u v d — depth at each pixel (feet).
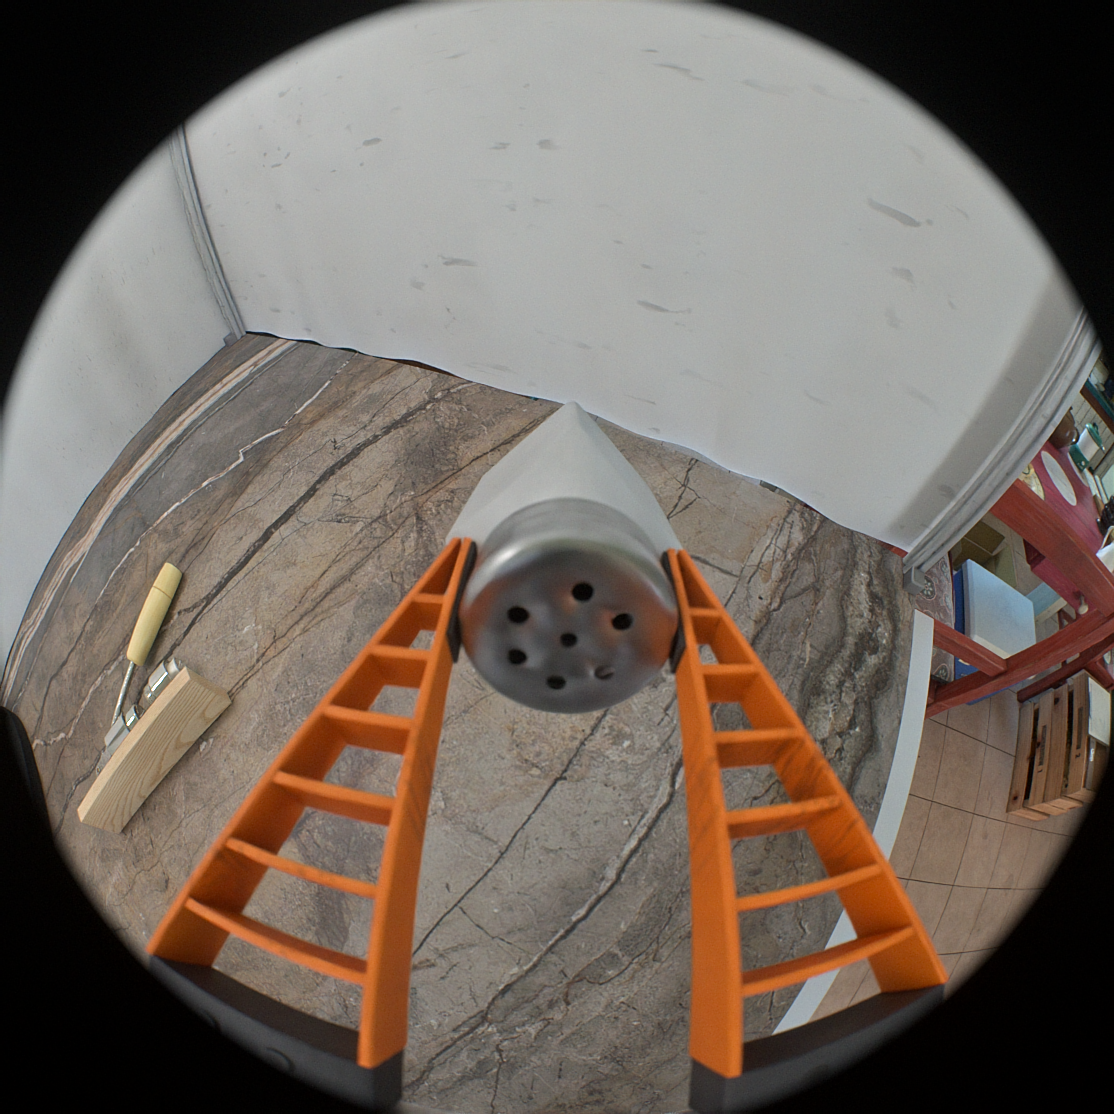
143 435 1.563
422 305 1.387
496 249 1.072
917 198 0.462
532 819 0.879
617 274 1.014
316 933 0.687
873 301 0.733
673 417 1.336
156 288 1.268
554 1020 0.616
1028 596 3.149
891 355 0.798
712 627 0.285
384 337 1.589
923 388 0.791
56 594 1.088
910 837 2.854
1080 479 2.094
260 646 1.056
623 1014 0.623
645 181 0.756
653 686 1.034
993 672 1.609
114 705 0.905
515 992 0.657
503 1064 0.531
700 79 0.473
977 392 0.702
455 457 1.385
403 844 0.170
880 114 0.342
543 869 0.821
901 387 0.835
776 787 0.899
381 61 0.556
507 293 1.196
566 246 1.008
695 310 1.006
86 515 1.312
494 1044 0.568
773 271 0.810
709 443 1.349
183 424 1.565
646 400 1.316
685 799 0.898
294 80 0.578
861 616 1.117
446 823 0.867
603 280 1.051
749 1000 0.612
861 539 1.251
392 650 0.245
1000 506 0.980
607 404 1.417
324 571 1.177
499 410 1.495
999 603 2.889
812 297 0.808
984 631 2.756
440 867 0.813
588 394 1.426
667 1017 0.610
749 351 1.021
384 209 1.079
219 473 1.384
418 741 0.204
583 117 0.662
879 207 0.542
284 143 0.848
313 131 0.791
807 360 0.955
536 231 0.992
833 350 0.897
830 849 0.185
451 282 1.231
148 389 1.544
